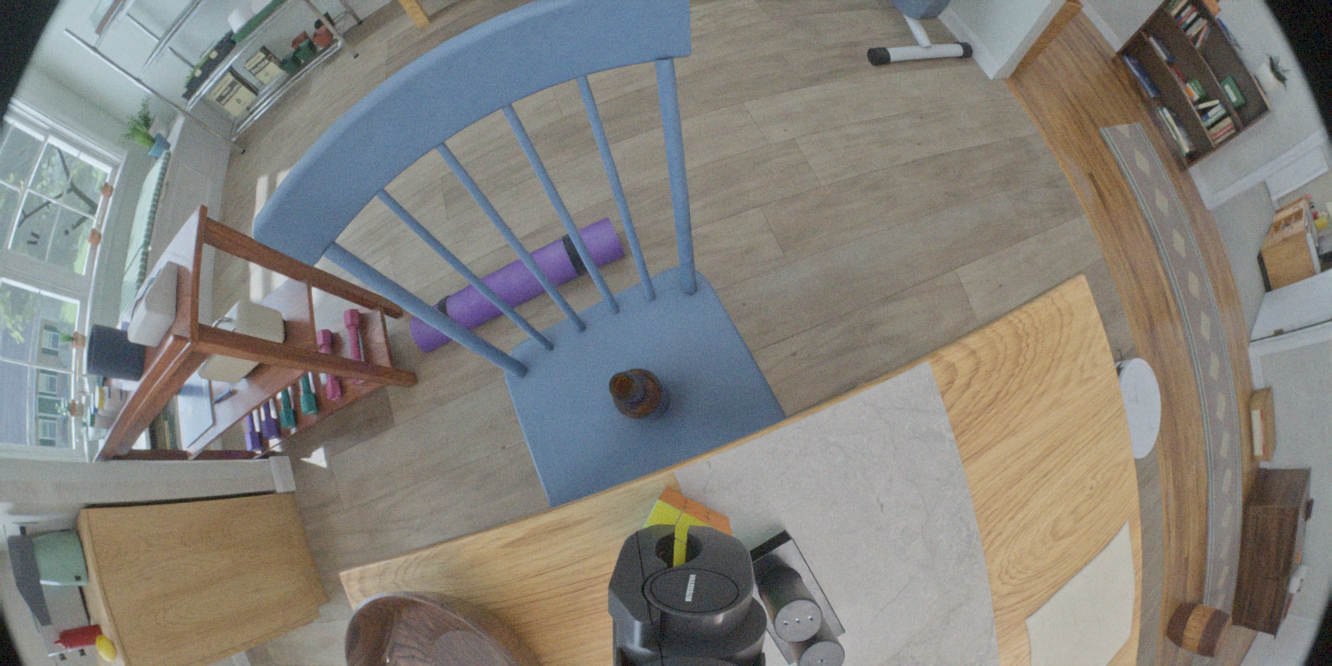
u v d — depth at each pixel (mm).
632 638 148
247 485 944
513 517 1093
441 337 1083
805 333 1094
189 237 435
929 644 303
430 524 1107
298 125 1382
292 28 1225
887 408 334
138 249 866
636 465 642
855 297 1095
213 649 548
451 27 1353
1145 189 1038
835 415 337
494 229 1195
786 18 1230
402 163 319
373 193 323
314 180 260
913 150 1134
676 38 295
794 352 1090
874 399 335
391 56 1368
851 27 1210
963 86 1153
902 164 1130
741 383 644
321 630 1089
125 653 255
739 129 1178
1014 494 314
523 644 296
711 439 638
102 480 386
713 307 661
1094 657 268
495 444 1119
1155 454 923
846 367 1076
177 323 413
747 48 1219
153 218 914
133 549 427
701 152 1176
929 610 308
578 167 1199
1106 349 318
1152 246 1013
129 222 945
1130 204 1043
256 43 1138
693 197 1160
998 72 1101
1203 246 968
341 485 1143
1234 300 903
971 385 330
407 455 1136
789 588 254
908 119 1148
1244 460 790
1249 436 796
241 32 876
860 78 1178
